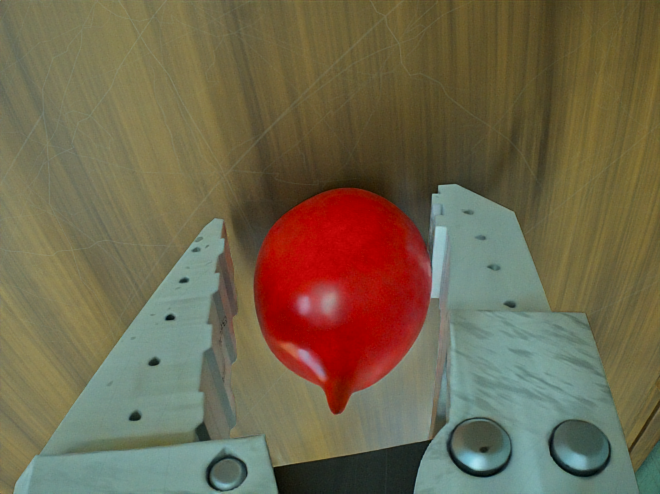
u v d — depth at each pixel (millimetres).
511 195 122
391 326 88
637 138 115
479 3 91
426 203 120
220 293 86
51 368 140
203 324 77
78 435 58
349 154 109
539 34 96
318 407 169
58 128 95
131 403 63
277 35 90
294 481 51
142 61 89
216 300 85
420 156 111
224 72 93
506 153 114
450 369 54
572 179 121
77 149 98
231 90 96
